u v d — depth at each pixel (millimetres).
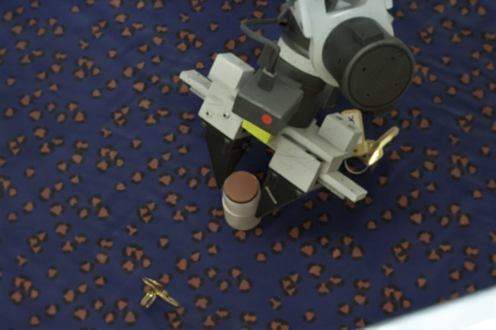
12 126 1025
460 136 1008
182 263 957
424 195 981
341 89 781
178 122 1022
